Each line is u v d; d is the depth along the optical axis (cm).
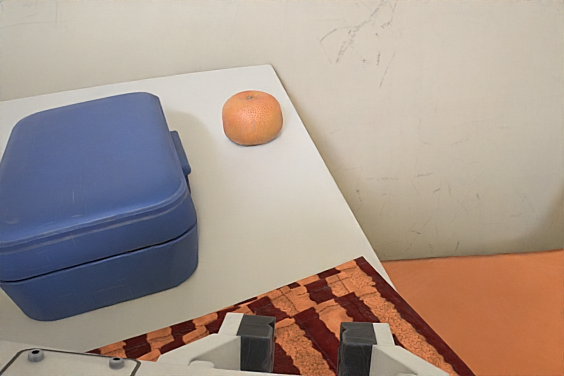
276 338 26.3
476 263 76.8
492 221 110.5
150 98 39.6
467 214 106.1
